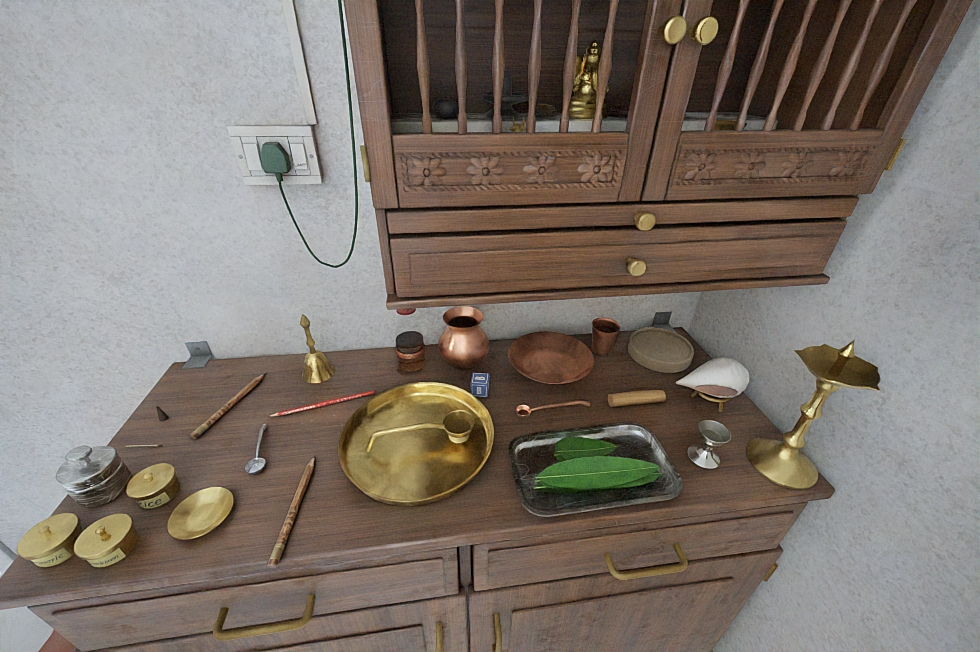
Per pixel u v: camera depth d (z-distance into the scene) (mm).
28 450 928
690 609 777
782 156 488
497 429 704
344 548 533
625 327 978
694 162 474
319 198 724
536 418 726
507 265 511
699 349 904
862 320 596
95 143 637
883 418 577
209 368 824
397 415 725
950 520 510
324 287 816
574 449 659
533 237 500
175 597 527
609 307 940
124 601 522
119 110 619
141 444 667
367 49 377
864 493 611
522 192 463
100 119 622
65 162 645
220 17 578
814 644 715
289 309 831
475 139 430
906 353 544
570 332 963
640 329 915
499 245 499
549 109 639
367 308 855
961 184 478
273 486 606
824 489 619
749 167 486
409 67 630
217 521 555
